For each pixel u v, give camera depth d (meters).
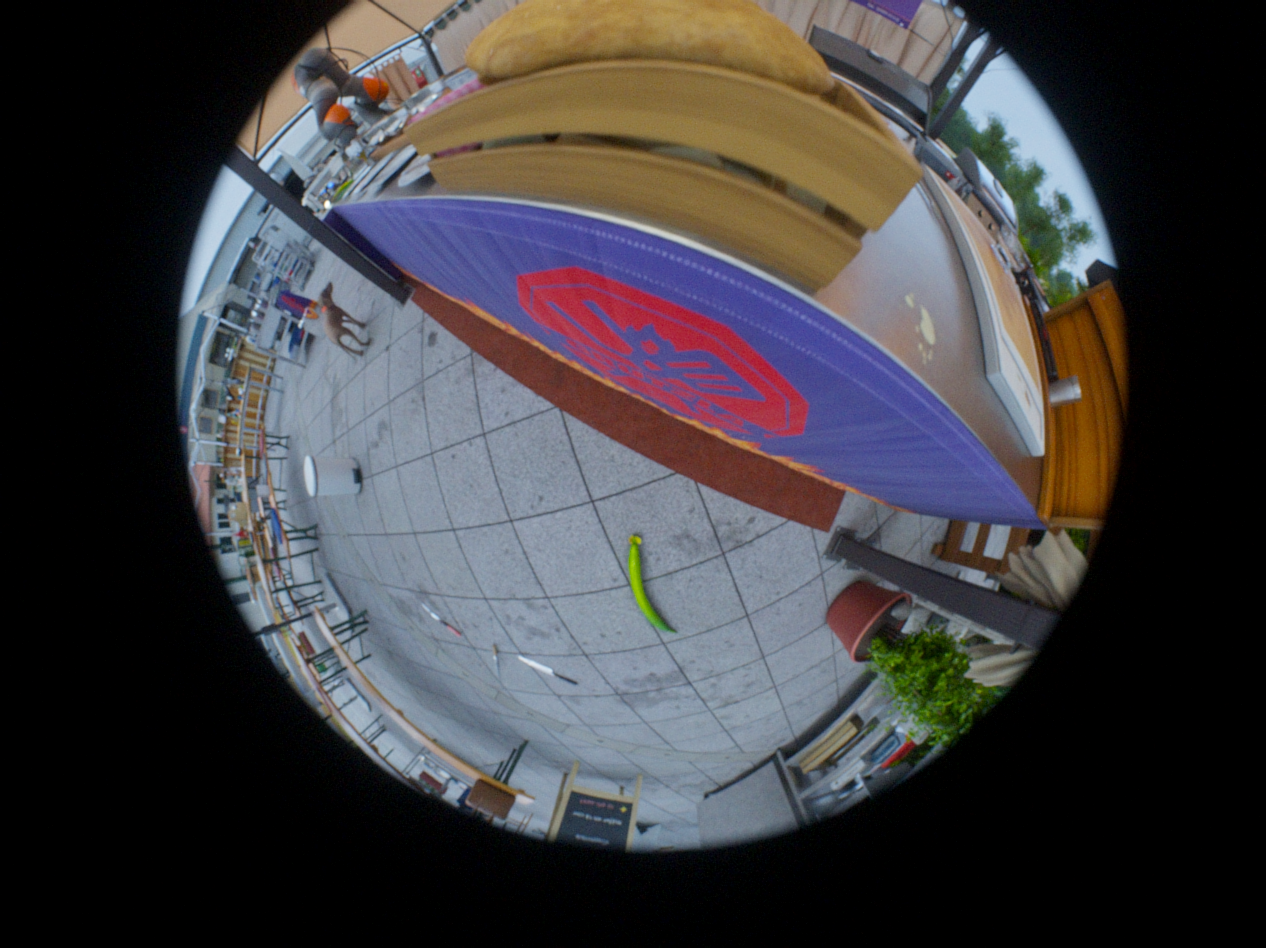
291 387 1.074
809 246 0.120
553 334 0.605
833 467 0.535
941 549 0.660
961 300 0.157
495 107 0.086
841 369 0.184
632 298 0.253
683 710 0.549
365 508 0.831
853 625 0.494
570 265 0.244
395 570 0.735
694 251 0.163
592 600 0.802
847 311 0.148
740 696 0.568
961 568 0.569
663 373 0.474
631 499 0.925
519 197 0.182
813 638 0.668
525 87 0.072
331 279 1.477
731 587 0.811
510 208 0.184
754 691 0.573
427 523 0.858
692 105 0.073
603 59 0.061
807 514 0.876
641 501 0.923
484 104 0.082
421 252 0.456
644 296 0.239
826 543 0.834
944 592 0.190
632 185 0.138
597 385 1.032
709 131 0.084
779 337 0.196
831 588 0.759
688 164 0.110
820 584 0.774
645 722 0.511
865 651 0.392
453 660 0.568
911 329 0.145
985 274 0.142
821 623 0.696
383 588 0.666
